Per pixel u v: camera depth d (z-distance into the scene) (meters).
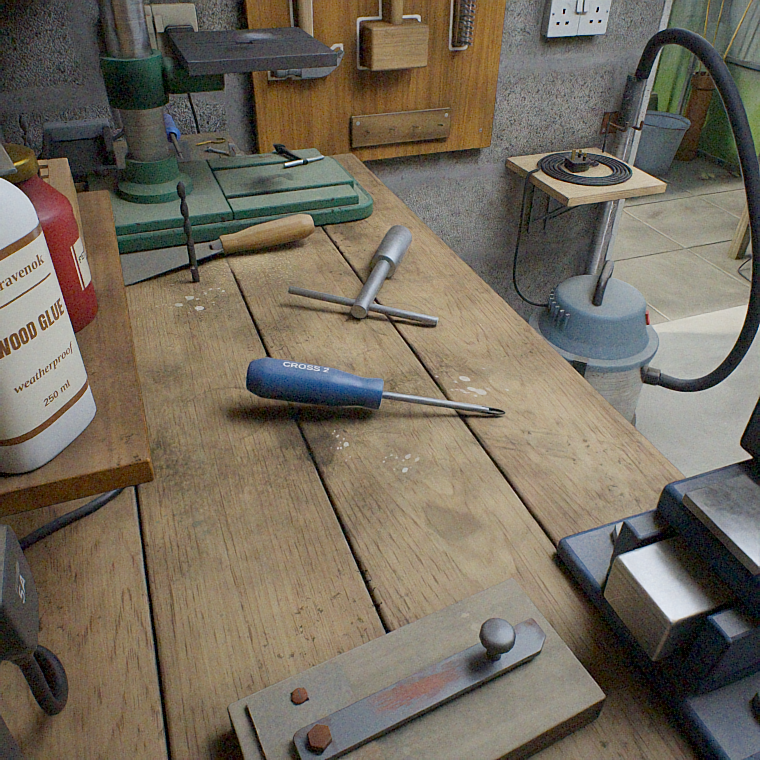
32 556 0.425
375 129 1.384
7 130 1.189
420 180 1.535
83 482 0.339
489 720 0.325
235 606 0.398
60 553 0.427
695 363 2.145
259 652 0.375
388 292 0.700
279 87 1.282
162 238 0.763
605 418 0.542
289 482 0.480
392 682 0.339
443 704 0.331
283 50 0.740
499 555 0.431
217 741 0.336
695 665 0.340
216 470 0.488
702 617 0.332
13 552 0.273
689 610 0.329
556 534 0.446
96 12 1.138
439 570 0.421
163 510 0.457
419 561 0.426
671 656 0.357
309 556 0.428
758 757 0.321
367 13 1.264
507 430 0.529
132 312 0.660
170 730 0.341
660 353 2.187
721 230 2.966
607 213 1.722
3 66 1.134
